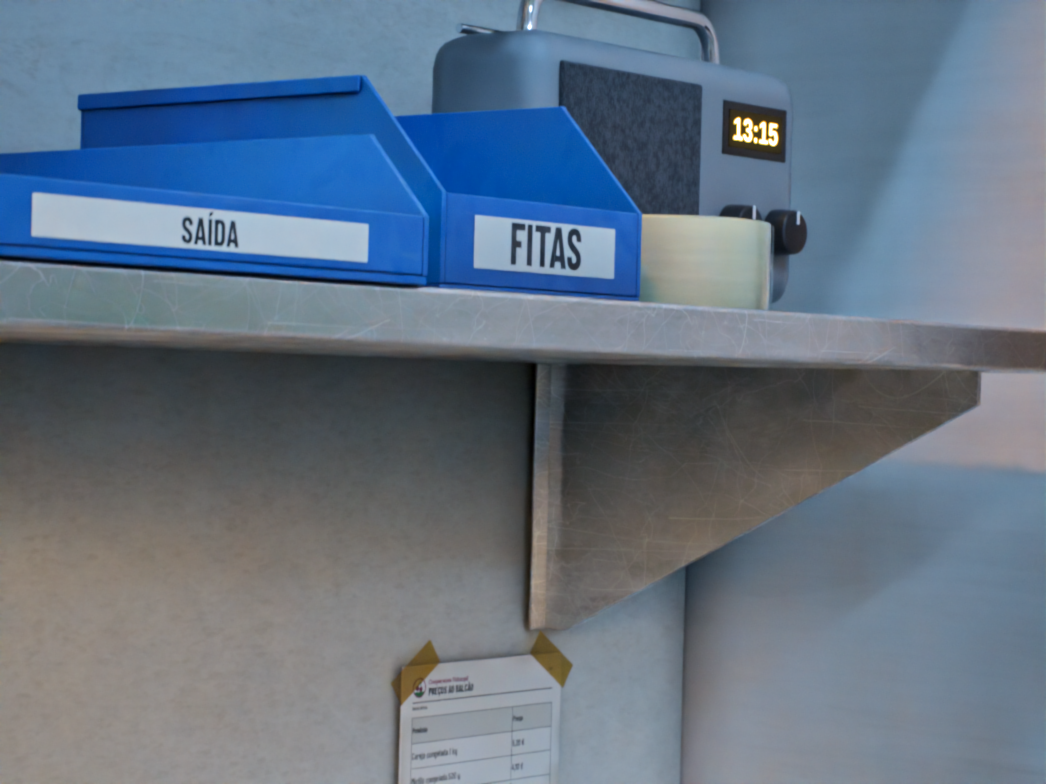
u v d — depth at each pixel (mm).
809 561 1868
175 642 1542
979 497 1786
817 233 1867
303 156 1186
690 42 1917
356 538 1658
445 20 1711
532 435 1789
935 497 1807
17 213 971
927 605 1810
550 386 1791
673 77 1555
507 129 1383
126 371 1508
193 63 1543
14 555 1449
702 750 1922
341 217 1103
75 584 1483
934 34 1812
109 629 1503
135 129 1341
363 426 1661
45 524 1465
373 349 1328
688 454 1722
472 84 1487
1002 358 1533
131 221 1013
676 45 1904
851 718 1845
